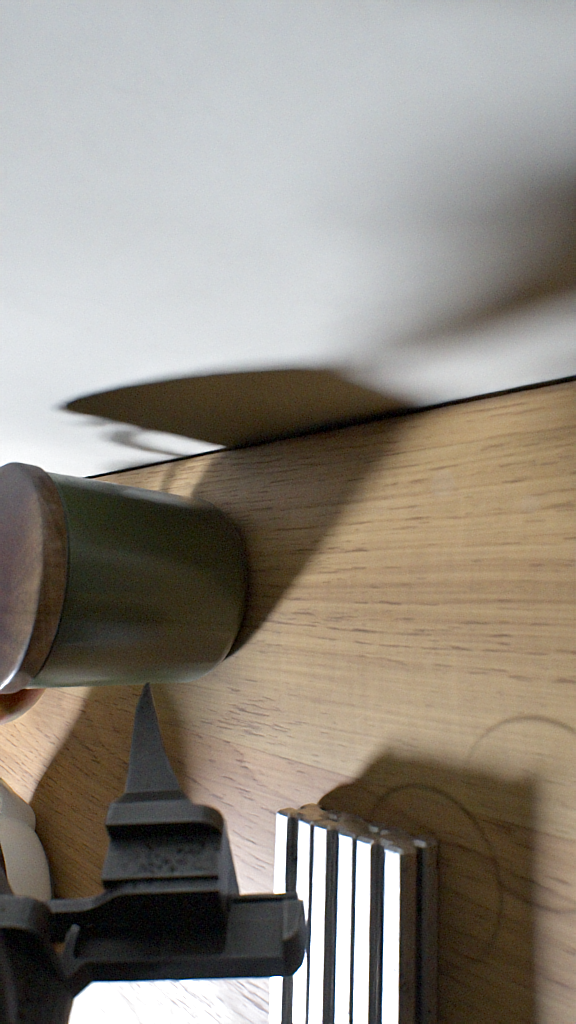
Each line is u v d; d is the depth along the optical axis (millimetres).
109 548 269
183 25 94
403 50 96
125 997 351
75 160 125
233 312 188
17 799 431
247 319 192
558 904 200
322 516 292
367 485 275
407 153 118
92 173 129
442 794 233
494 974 211
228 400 271
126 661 283
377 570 266
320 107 109
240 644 320
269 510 317
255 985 285
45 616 249
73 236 152
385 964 216
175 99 109
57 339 215
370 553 270
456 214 136
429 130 112
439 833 231
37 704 468
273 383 247
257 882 292
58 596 251
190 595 291
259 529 321
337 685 273
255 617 315
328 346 209
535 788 209
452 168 122
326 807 269
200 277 169
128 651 280
